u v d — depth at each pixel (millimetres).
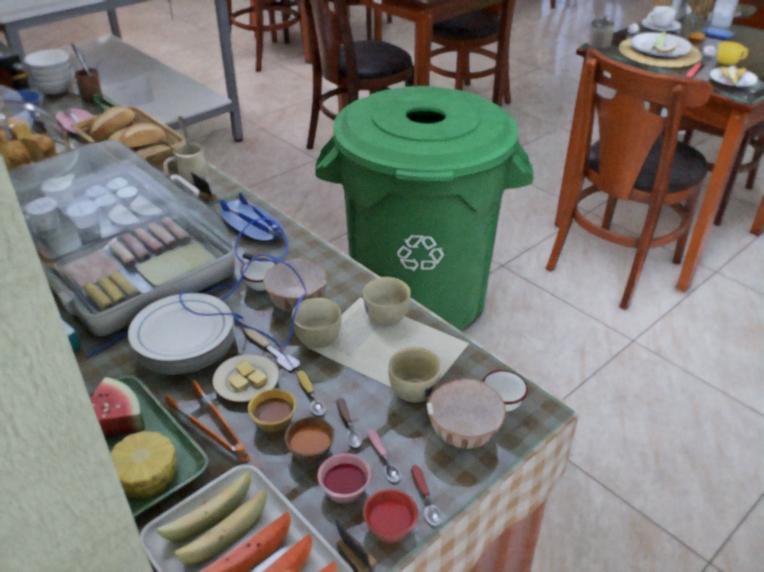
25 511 412
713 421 2234
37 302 355
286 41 4843
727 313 2645
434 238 2227
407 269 2312
